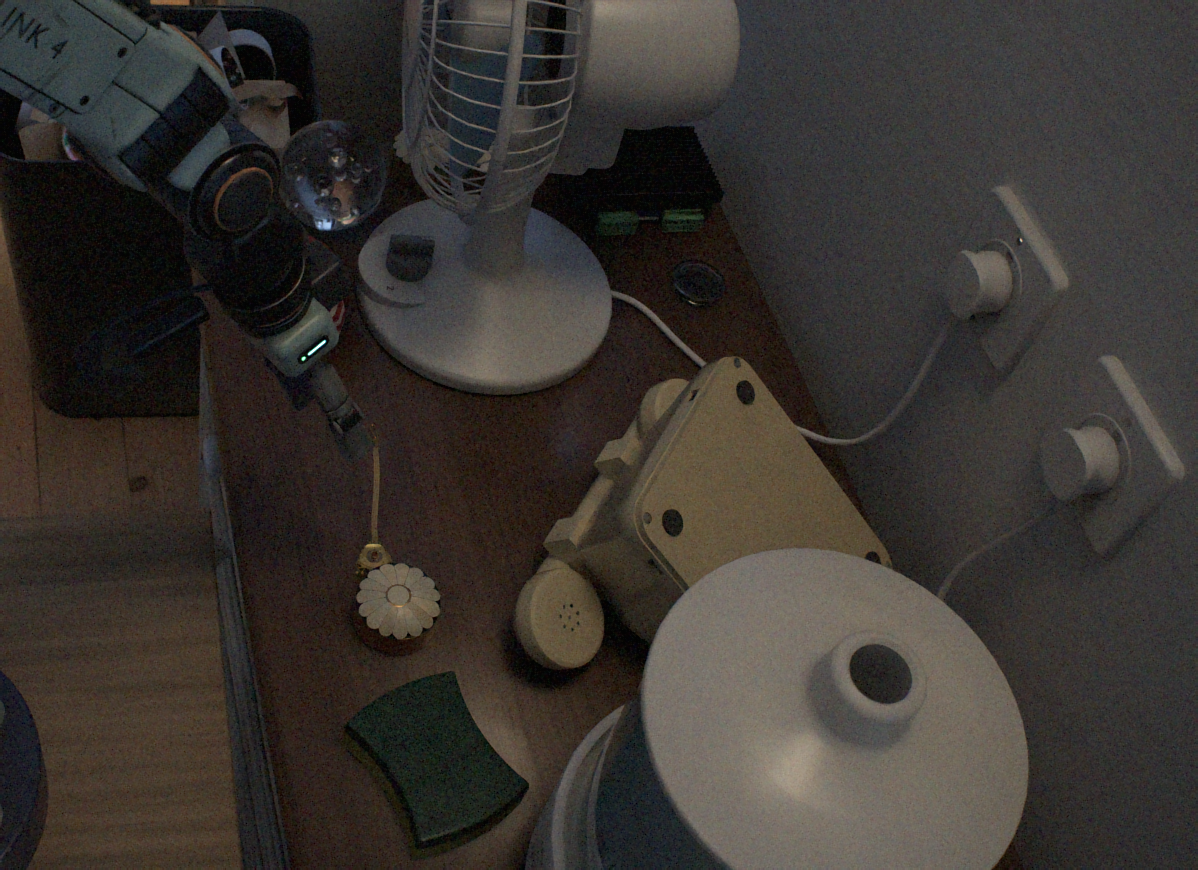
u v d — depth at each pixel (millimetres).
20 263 1664
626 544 755
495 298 964
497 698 810
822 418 1039
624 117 827
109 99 504
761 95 1086
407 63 817
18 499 1814
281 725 779
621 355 996
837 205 992
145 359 1820
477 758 755
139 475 1869
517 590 859
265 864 1097
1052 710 794
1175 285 676
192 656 850
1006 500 828
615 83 803
